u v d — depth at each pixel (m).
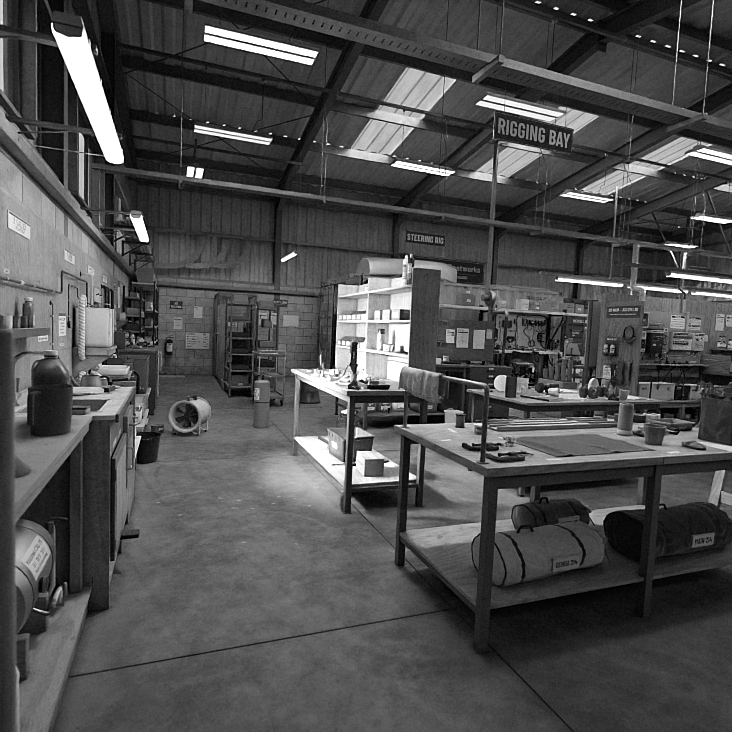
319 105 9.604
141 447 4.653
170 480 4.230
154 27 7.891
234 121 10.497
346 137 11.229
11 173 2.810
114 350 4.660
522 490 4.213
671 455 2.399
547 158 12.243
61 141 4.162
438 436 2.600
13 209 2.633
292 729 1.669
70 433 1.860
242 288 12.994
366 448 4.351
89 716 1.685
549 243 16.623
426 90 9.578
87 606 2.270
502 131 3.143
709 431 2.795
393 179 13.379
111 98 7.377
